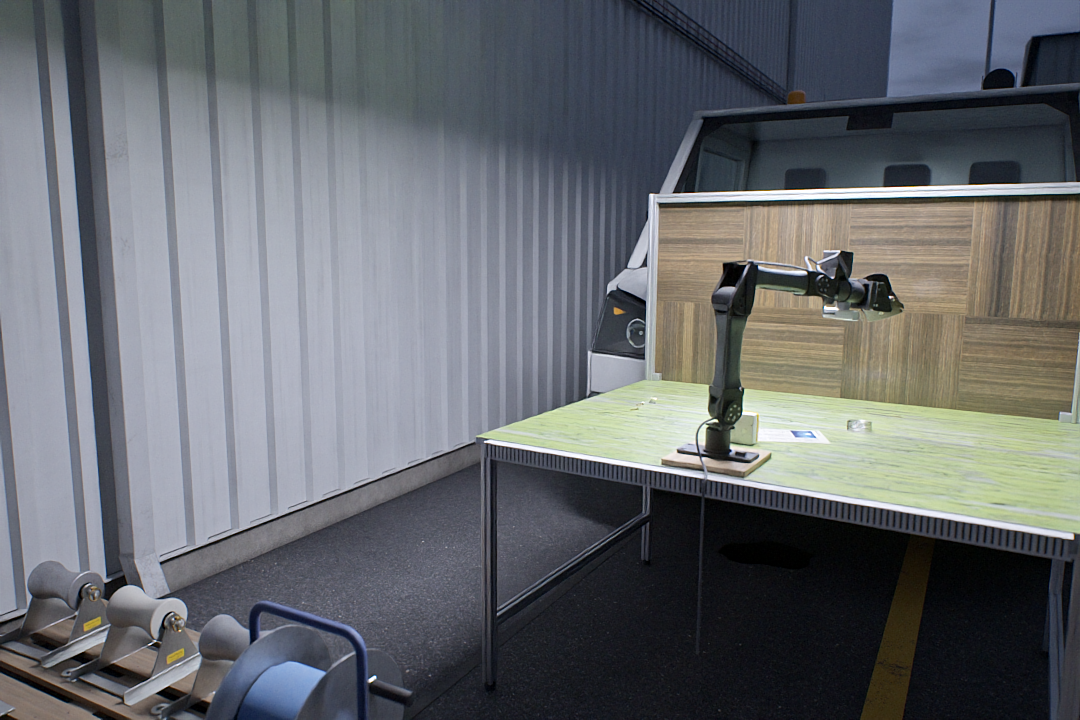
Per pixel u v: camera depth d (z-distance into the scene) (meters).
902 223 2.608
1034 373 2.466
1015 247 2.452
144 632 2.244
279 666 1.661
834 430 2.296
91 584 2.258
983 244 2.495
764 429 2.300
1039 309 2.439
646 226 3.925
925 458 2.001
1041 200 2.402
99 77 2.443
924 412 2.551
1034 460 1.988
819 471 1.880
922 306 2.607
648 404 2.650
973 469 1.905
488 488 2.213
